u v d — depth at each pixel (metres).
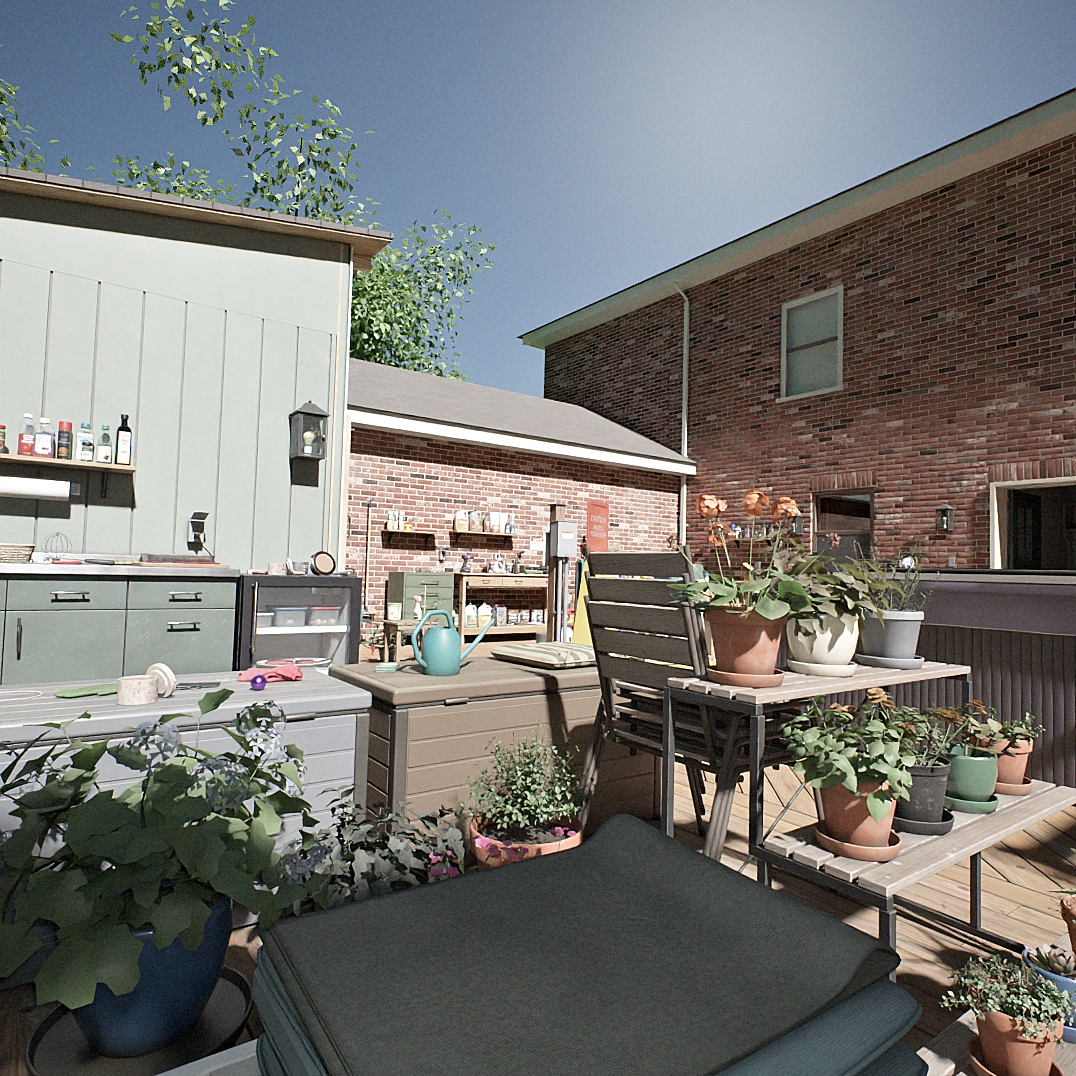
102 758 1.605
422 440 8.930
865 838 1.210
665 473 11.548
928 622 3.496
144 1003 1.179
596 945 0.803
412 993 0.700
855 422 9.318
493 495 9.551
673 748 1.492
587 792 2.184
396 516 8.507
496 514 9.389
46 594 2.896
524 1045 0.630
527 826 1.909
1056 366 7.502
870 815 1.205
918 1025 1.480
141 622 3.098
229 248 3.919
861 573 1.663
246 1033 1.395
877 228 9.203
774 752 1.980
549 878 0.968
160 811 1.149
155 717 1.674
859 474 9.231
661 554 1.891
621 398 13.076
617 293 12.619
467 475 9.313
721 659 1.452
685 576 1.811
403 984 0.715
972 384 8.168
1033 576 3.803
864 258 9.328
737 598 1.510
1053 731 3.081
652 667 1.963
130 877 1.151
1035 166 7.759
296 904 1.520
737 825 2.633
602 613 2.084
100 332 3.544
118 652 3.044
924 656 3.535
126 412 3.605
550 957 0.775
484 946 0.794
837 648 1.587
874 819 1.156
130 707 1.690
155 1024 1.197
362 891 1.433
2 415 3.303
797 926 0.807
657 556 1.905
